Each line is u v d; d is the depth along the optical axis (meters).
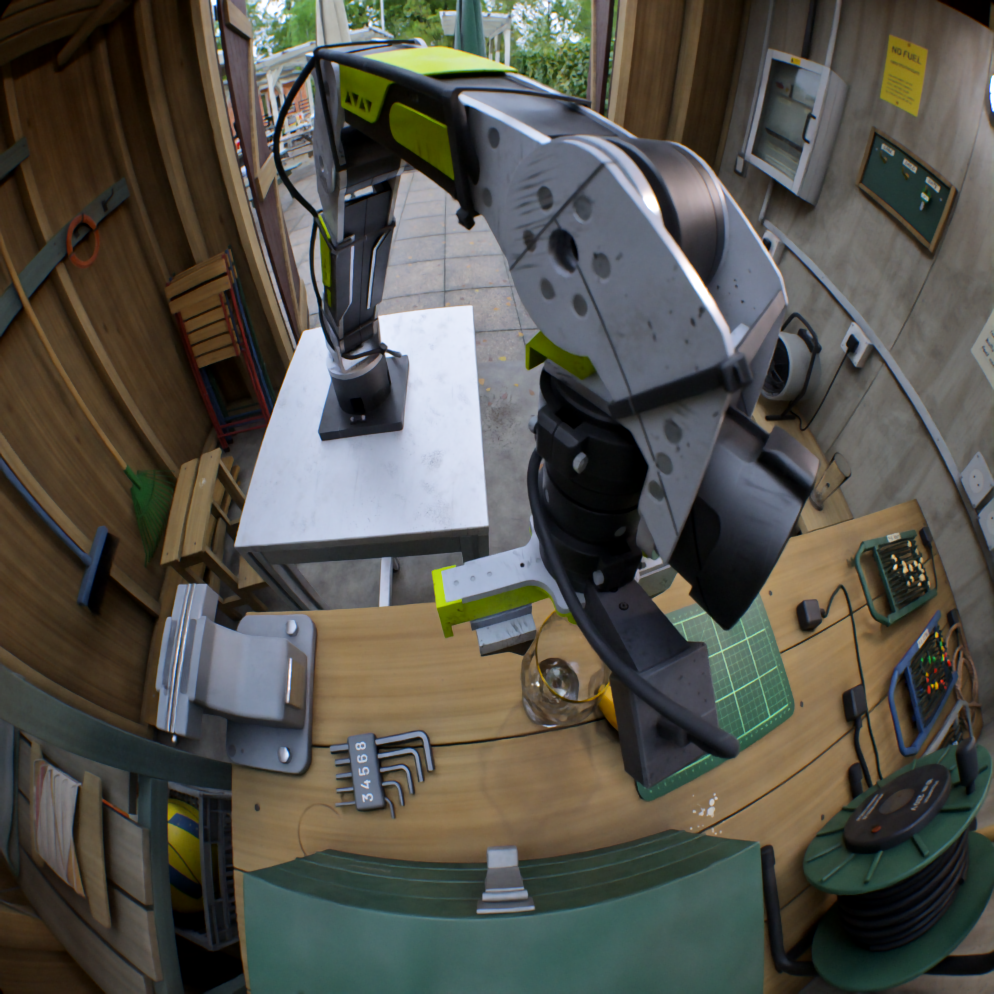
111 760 0.215
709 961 0.134
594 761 0.358
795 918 0.219
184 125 0.726
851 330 0.703
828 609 0.422
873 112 0.358
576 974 0.143
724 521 0.100
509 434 1.772
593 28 1.096
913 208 0.364
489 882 0.205
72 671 0.602
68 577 0.656
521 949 0.155
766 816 0.301
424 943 0.154
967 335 0.307
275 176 1.526
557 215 0.087
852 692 0.339
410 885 0.222
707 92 0.957
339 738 0.360
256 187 1.138
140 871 0.193
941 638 0.318
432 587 1.389
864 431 0.743
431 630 0.430
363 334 0.450
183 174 0.868
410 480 0.493
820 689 0.371
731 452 0.102
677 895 0.166
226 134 0.830
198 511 0.960
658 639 0.146
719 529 0.104
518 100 0.106
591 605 0.185
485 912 0.173
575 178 0.076
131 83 0.440
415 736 0.361
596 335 0.098
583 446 0.131
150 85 0.487
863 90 0.351
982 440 0.307
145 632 1.070
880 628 0.403
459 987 0.139
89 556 0.716
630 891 0.176
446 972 0.144
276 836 0.292
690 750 0.125
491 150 0.096
